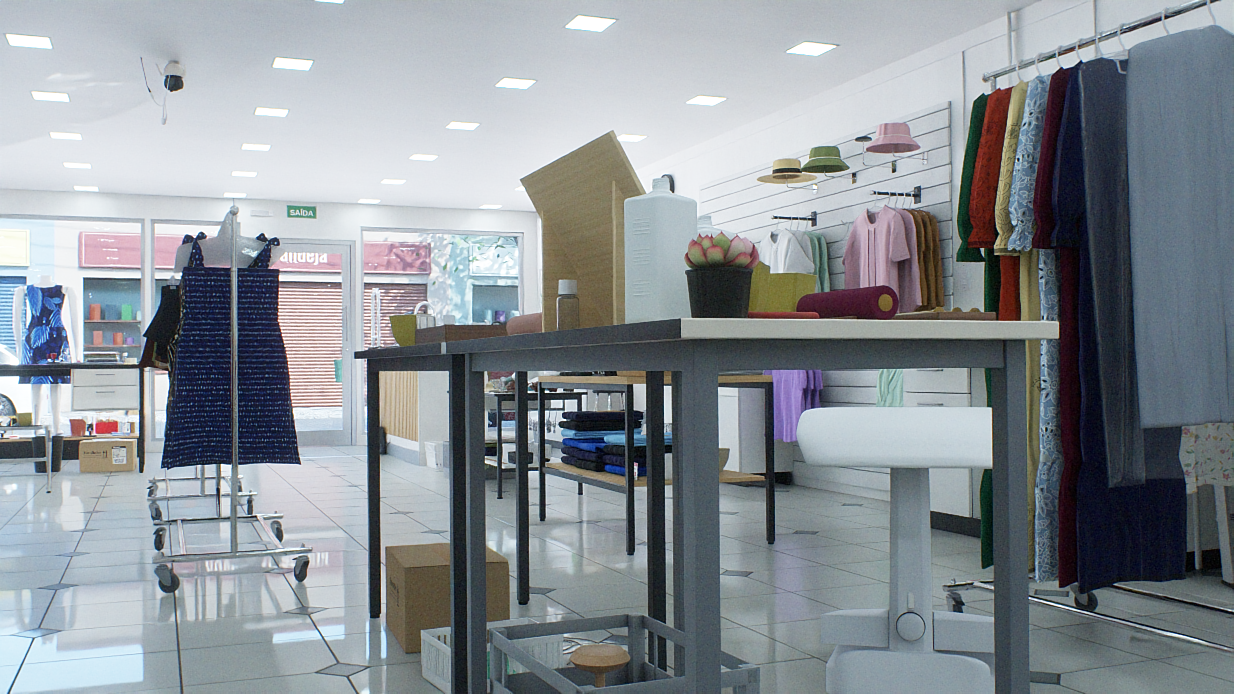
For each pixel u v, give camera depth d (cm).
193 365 407.0
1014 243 312.6
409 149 895.6
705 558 141.8
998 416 162.0
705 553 141.8
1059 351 316.3
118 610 373.2
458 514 257.3
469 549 243.6
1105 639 321.7
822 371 717.8
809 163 669.5
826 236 713.0
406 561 323.7
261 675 292.5
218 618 360.4
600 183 176.4
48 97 710.9
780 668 295.1
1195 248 276.3
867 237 618.9
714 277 144.1
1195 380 270.8
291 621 355.5
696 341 141.8
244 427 413.4
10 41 589.3
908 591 267.5
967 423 262.8
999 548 161.8
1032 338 158.2
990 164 329.3
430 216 1216.0
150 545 512.8
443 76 672.9
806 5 546.1
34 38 584.7
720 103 749.0
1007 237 318.8
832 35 596.3
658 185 159.7
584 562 459.3
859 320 147.3
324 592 401.6
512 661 278.0
